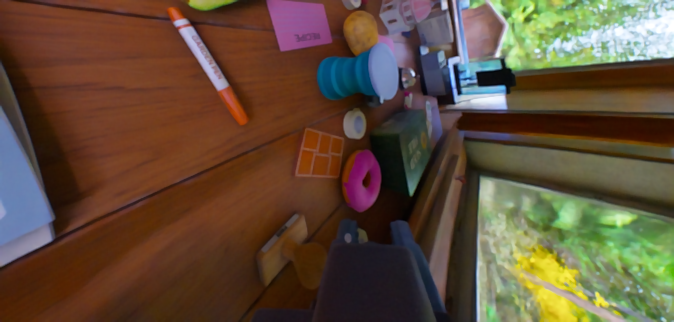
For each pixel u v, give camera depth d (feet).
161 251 0.576
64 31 0.501
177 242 0.600
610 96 4.541
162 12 0.628
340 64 1.062
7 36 0.457
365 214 1.320
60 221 0.474
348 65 1.028
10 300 0.442
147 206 0.561
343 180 1.131
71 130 0.490
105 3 0.550
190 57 0.664
